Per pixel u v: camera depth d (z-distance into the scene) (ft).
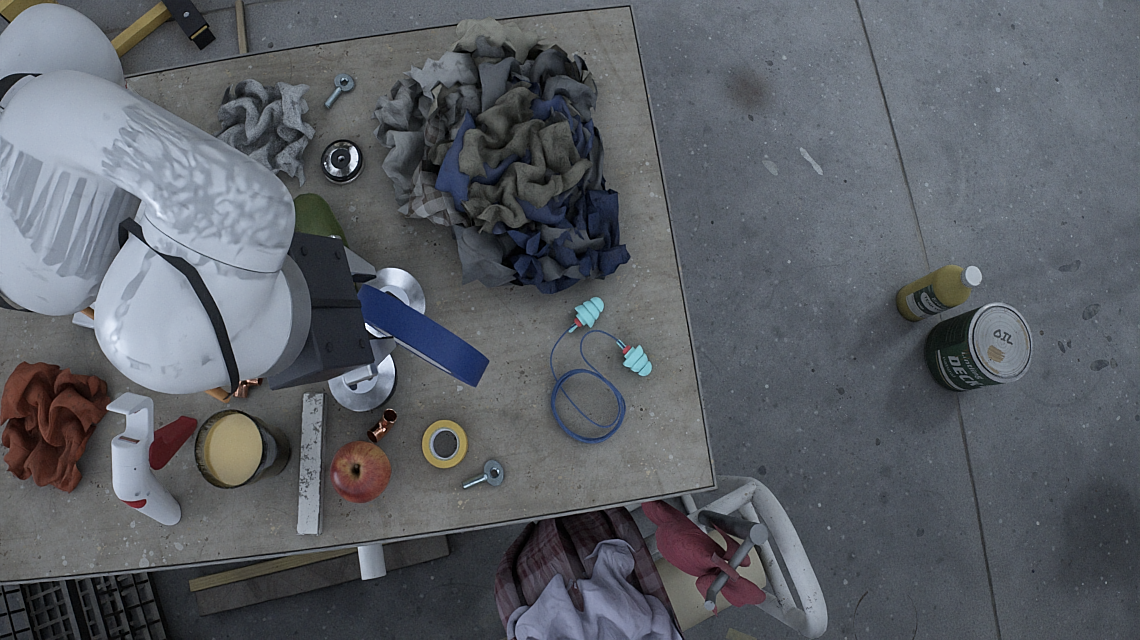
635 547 3.085
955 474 5.268
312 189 2.901
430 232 2.890
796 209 5.643
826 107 5.852
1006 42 6.123
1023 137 5.922
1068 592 5.116
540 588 3.044
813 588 3.041
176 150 1.030
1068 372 5.493
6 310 2.722
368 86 3.010
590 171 2.781
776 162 5.718
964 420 5.361
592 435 2.758
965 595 5.078
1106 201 5.849
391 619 4.844
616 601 2.942
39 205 1.025
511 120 2.713
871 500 5.195
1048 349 5.524
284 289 1.255
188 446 2.659
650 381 2.813
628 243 2.926
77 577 2.520
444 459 2.647
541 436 2.747
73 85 1.042
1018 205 5.778
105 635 4.010
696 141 5.715
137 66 5.605
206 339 1.066
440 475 2.695
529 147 2.679
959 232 5.689
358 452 2.493
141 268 1.024
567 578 3.032
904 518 5.179
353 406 2.579
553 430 2.754
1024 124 5.951
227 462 2.335
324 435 2.675
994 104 5.972
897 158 5.794
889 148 5.809
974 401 5.397
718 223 5.580
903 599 5.052
